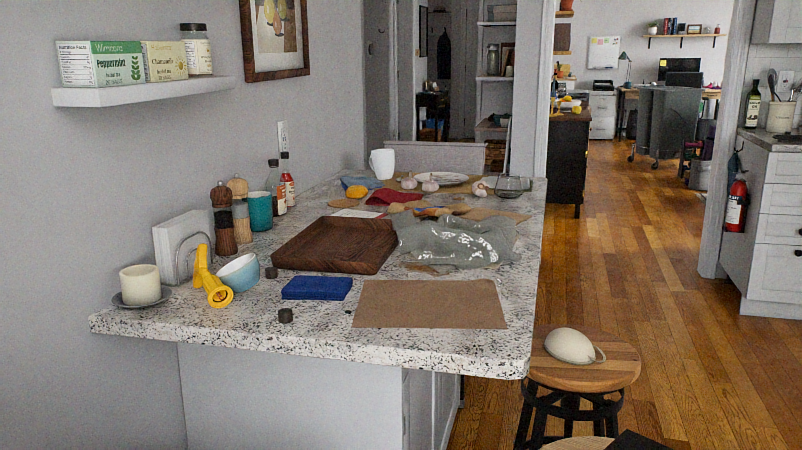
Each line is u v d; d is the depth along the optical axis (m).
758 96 3.438
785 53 3.433
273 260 1.398
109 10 1.187
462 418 2.429
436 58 9.987
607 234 4.721
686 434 2.328
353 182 2.173
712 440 2.294
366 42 5.754
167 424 1.449
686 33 9.051
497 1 4.894
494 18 4.378
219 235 1.488
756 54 3.466
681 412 2.464
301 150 2.111
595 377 1.556
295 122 2.049
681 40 9.086
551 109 5.047
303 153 2.129
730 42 3.544
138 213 1.301
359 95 2.692
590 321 3.260
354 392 1.376
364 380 1.361
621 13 9.181
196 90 1.317
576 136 4.974
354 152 2.670
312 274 1.372
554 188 5.126
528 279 1.332
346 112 2.539
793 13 3.106
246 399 1.452
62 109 1.088
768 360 2.860
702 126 8.974
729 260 3.578
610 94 8.988
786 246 3.131
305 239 1.592
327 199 2.031
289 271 1.391
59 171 1.089
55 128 1.076
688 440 2.293
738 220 3.312
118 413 1.279
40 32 1.035
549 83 3.759
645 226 4.916
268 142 1.865
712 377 2.717
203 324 1.133
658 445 1.119
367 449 1.408
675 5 8.990
